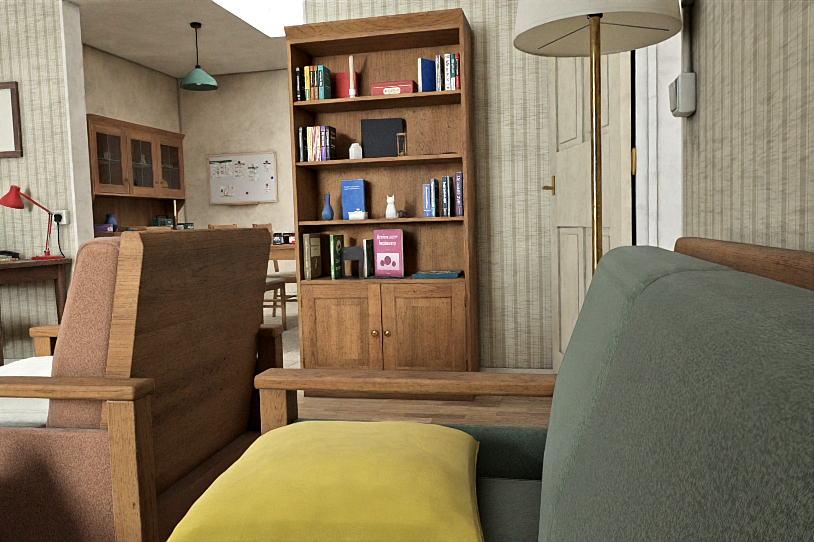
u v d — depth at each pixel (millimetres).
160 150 7261
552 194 3292
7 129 4111
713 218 1231
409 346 3336
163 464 1552
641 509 337
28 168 4116
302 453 988
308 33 3315
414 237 3587
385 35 3254
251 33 6332
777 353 266
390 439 1039
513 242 3496
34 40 4036
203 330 1639
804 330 281
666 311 463
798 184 793
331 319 3417
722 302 393
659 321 462
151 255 1359
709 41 1243
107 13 5626
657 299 516
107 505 1337
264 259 1945
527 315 3510
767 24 900
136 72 7321
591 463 524
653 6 1242
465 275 3245
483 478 1235
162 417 1512
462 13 3135
